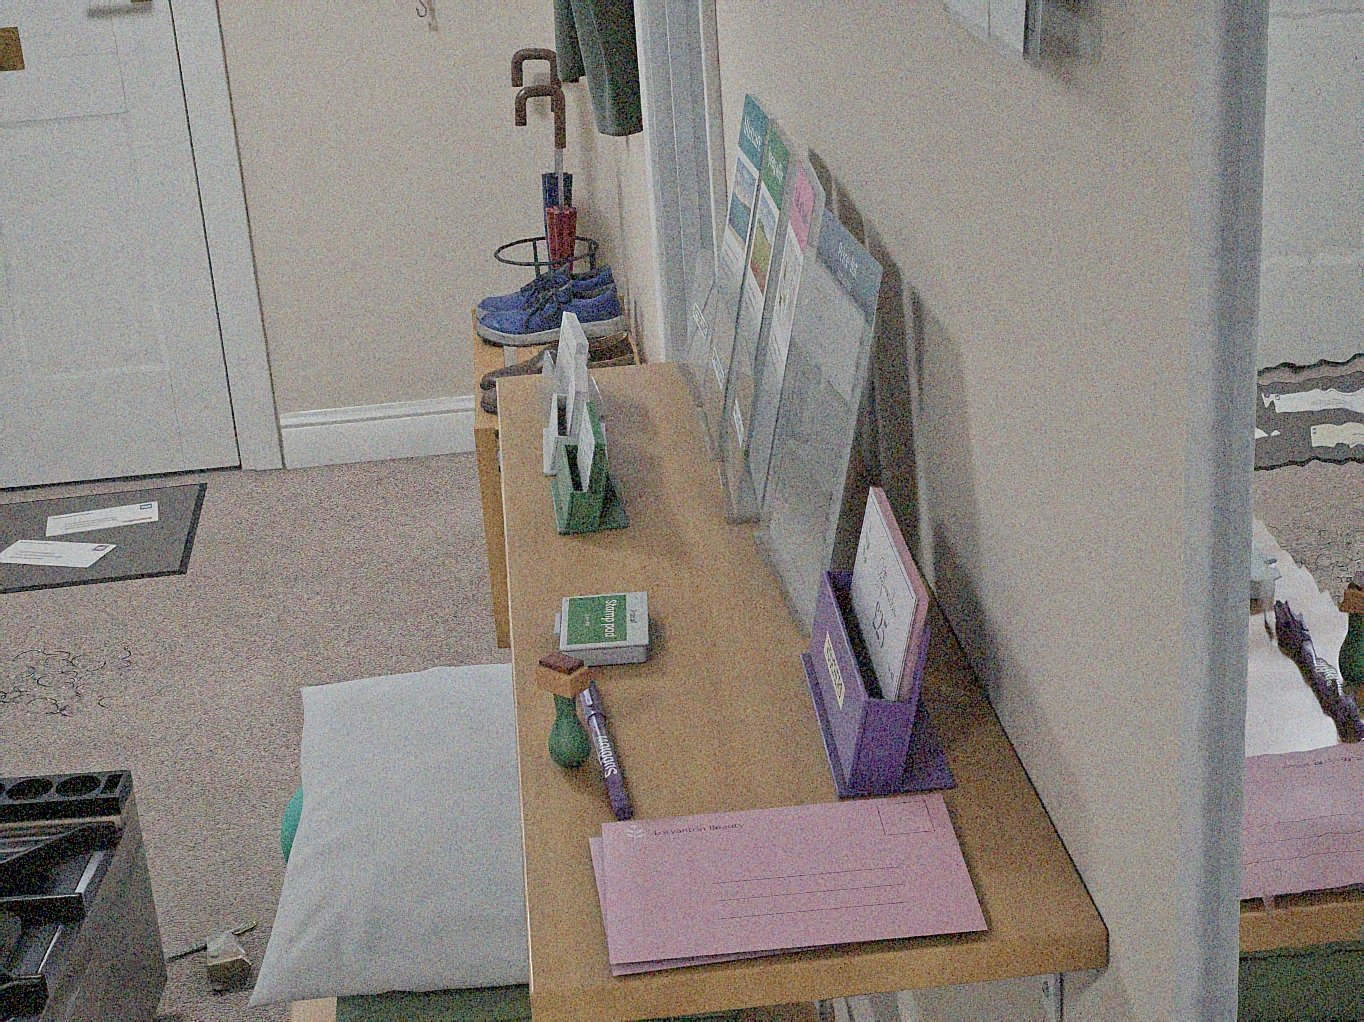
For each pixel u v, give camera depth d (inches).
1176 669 30.96
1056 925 36.49
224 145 170.86
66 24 167.02
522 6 169.79
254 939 113.01
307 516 170.19
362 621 150.38
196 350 177.26
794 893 37.40
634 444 60.44
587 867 39.29
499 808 61.32
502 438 61.68
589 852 39.79
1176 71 28.29
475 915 59.00
